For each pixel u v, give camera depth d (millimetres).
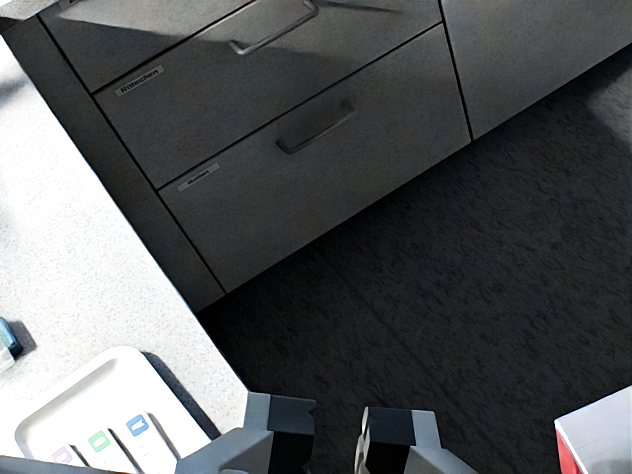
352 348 1777
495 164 1947
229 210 1642
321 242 1938
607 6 1797
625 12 1839
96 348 803
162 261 1643
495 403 1642
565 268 1766
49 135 977
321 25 1468
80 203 907
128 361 777
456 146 1848
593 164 1888
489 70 1745
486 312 1753
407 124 1730
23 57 1237
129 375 776
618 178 1854
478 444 1605
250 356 1820
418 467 194
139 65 1351
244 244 1722
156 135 1448
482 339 1722
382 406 1692
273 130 1568
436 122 1768
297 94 1541
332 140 1657
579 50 1844
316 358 1783
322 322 1826
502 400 1642
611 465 695
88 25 1256
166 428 739
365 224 1938
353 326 1804
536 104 2015
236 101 1485
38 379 798
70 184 926
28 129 991
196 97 1438
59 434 758
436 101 1728
